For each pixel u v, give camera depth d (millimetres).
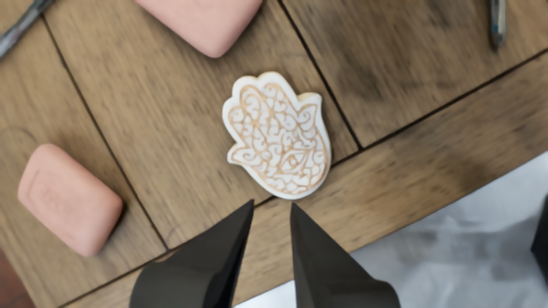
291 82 224
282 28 219
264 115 219
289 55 221
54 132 251
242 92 218
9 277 1217
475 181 218
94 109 244
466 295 428
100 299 270
